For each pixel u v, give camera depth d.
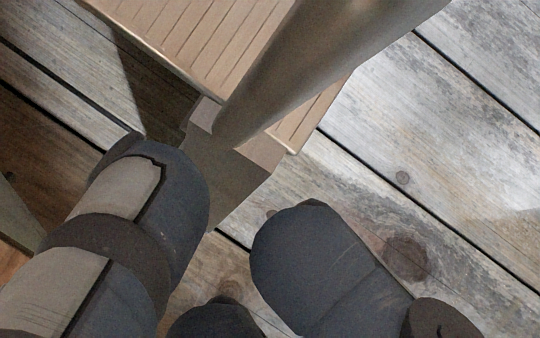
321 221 0.148
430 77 1.566
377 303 0.144
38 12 1.383
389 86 1.548
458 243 1.613
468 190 1.608
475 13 1.577
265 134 0.671
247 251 1.543
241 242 1.506
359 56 0.252
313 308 0.145
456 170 1.597
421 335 0.141
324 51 0.255
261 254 0.148
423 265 1.599
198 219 0.153
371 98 1.541
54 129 1.407
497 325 1.650
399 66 1.549
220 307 0.162
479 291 1.634
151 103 1.443
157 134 1.450
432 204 1.591
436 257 1.604
